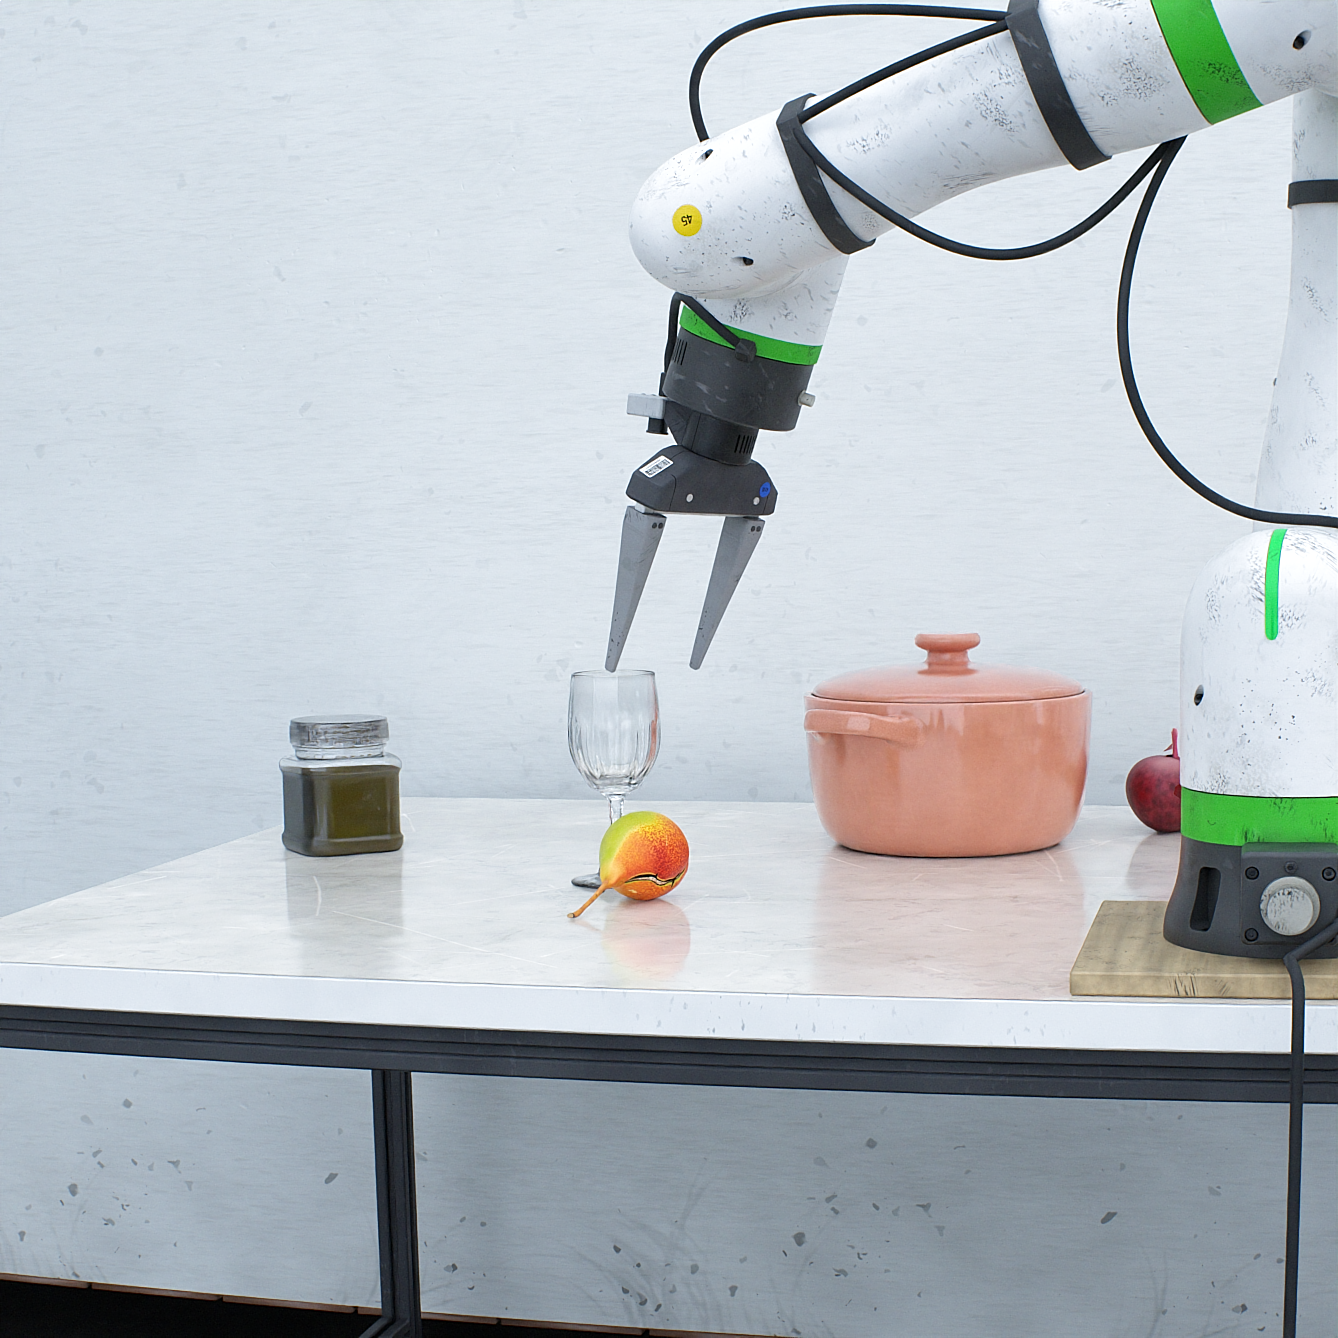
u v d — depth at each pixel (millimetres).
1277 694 1410
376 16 2469
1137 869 1859
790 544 2409
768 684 2425
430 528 2496
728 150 1550
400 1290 2408
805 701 2007
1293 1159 1312
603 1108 2499
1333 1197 2329
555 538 2465
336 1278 2586
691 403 1718
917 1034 1405
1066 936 1584
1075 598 2347
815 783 1999
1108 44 1428
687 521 2432
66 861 2625
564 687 2475
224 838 2577
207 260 2533
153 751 2589
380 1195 2405
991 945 1559
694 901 1755
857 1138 2438
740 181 1539
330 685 2535
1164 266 2302
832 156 1516
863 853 1976
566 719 2477
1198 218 2291
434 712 2510
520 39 2435
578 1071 1467
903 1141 2427
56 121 2564
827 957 1530
